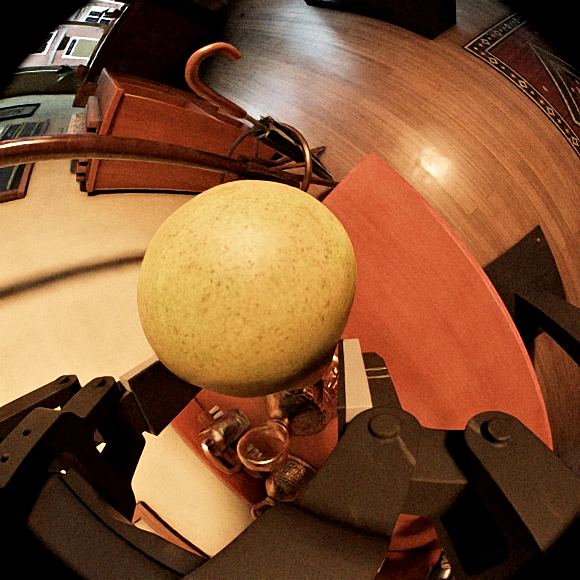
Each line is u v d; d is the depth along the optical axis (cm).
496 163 57.1
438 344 14.2
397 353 16.0
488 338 12.0
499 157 55.2
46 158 12.6
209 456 26.5
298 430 14.1
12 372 13.6
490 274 71.4
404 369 16.0
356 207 14.8
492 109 47.2
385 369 5.4
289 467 24.3
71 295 31.8
